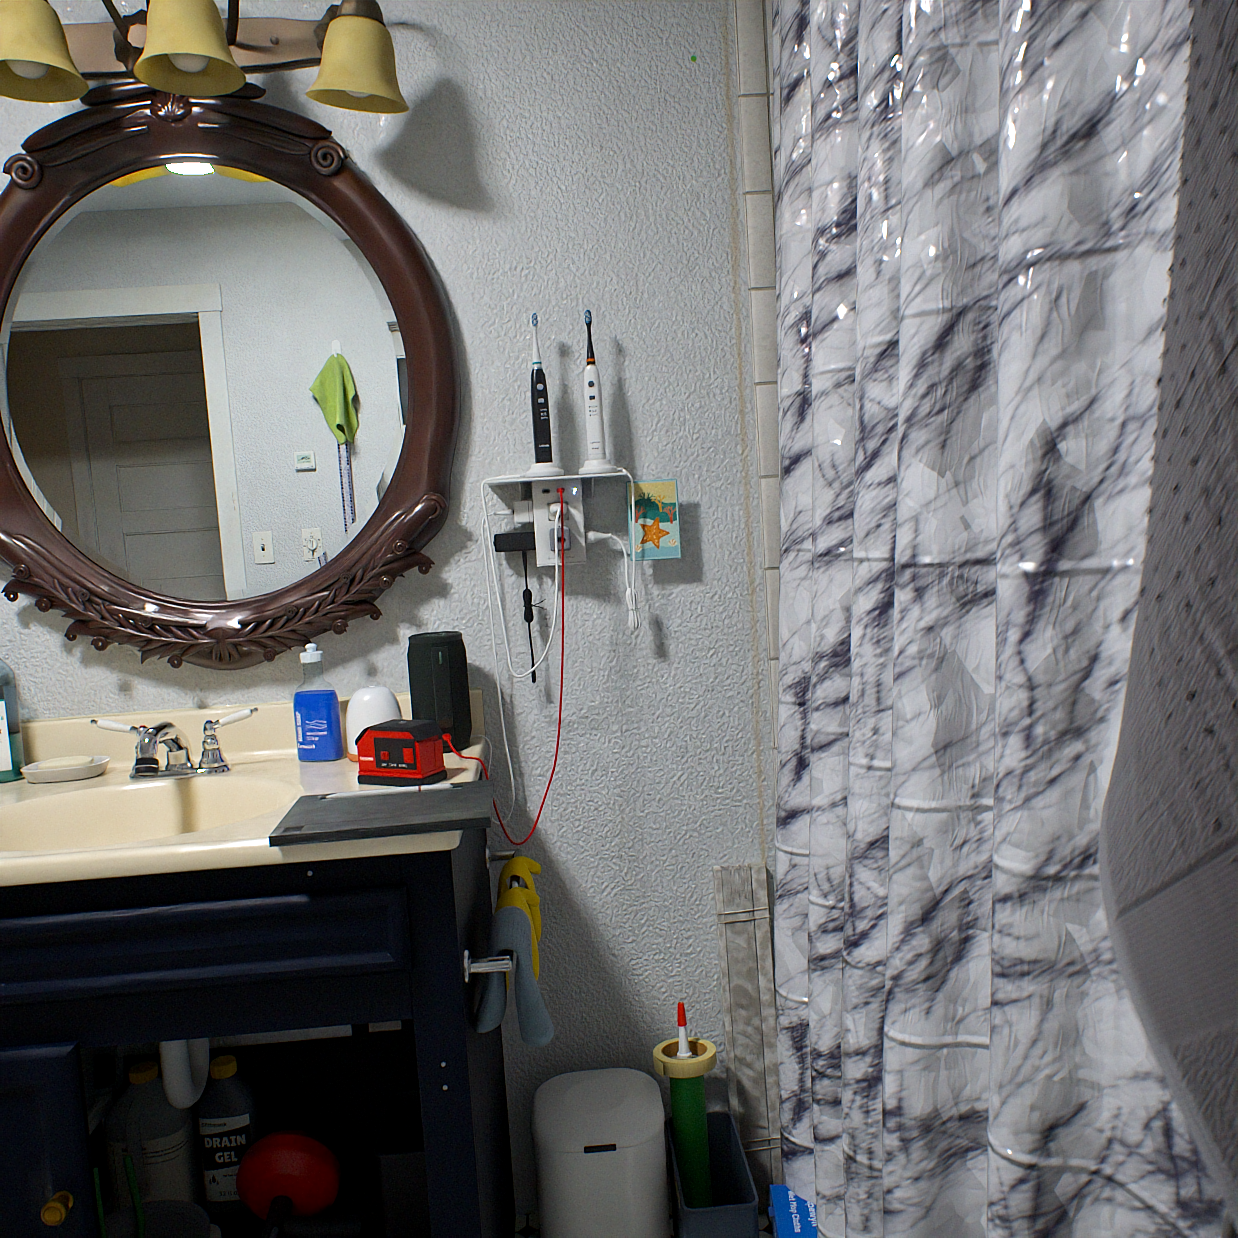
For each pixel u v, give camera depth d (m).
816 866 1.405
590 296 1.804
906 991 1.024
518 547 1.786
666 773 1.879
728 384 1.830
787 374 1.584
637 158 1.790
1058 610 0.793
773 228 1.802
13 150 1.728
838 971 1.399
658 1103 1.742
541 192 1.785
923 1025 1.020
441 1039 1.325
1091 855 0.802
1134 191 0.747
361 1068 1.878
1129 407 0.761
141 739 1.561
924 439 0.981
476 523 1.823
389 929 1.292
